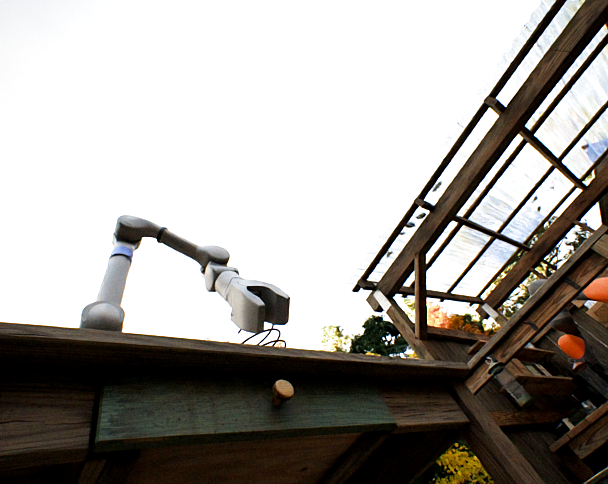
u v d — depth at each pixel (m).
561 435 2.177
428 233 2.492
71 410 0.427
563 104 2.687
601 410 1.967
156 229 0.915
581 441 2.011
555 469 2.039
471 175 2.322
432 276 3.350
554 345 3.374
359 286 2.834
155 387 0.496
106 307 0.593
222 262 0.919
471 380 2.032
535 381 2.510
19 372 0.434
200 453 0.515
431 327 2.739
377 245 2.683
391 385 0.788
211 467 0.548
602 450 2.385
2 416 0.390
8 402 0.403
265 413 0.551
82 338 0.454
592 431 1.984
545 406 2.663
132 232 0.866
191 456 0.511
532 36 2.105
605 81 2.752
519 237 3.670
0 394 0.406
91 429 0.422
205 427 0.483
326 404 0.631
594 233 1.705
